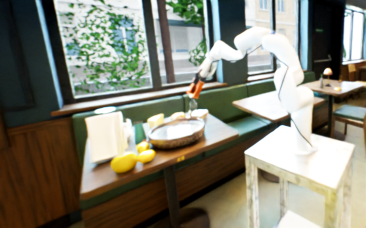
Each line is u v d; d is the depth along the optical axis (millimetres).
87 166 852
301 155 851
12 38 1095
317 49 3648
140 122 1037
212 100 1898
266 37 850
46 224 1268
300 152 863
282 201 1221
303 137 835
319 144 949
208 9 2027
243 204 1510
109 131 927
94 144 875
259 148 921
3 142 1107
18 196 1175
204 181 1556
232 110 2045
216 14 1983
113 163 778
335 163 794
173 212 1207
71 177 1329
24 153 1173
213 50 1126
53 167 1264
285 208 1217
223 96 1983
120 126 969
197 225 1313
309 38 3092
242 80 2257
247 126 1919
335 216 682
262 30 946
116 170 780
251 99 1883
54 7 1289
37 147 1207
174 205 1204
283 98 786
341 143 955
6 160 1129
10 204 1157
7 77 1101
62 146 1283
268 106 1657
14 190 1162
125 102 1474
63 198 1313
